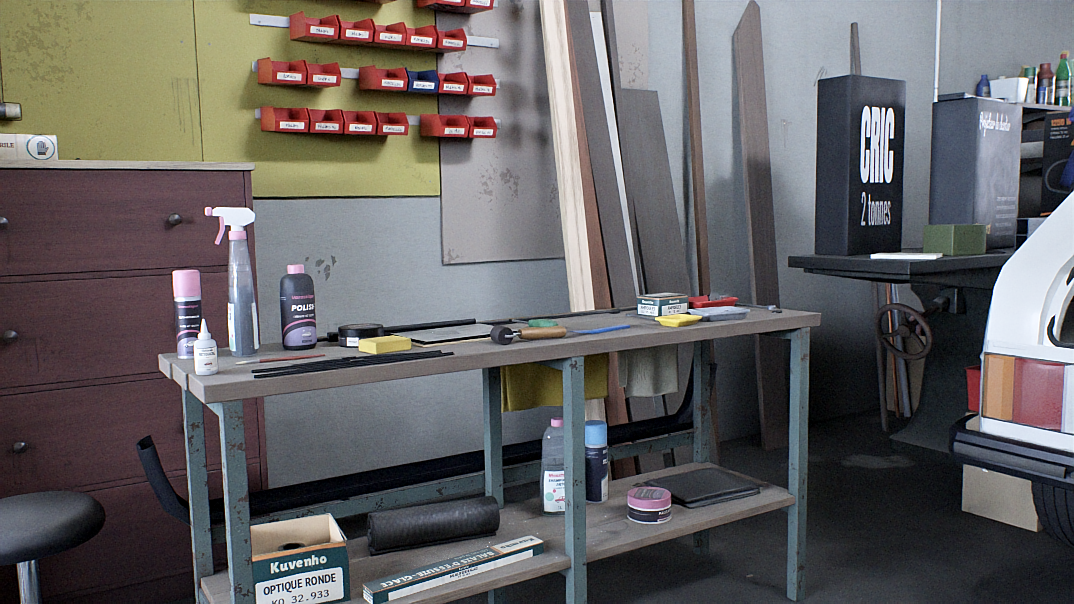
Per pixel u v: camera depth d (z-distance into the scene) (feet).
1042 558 8.612
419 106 9.960
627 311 7.968
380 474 7.354
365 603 5.727
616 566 8.610
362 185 9.678
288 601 5.598
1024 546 8.919
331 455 9.830
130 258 7.496
